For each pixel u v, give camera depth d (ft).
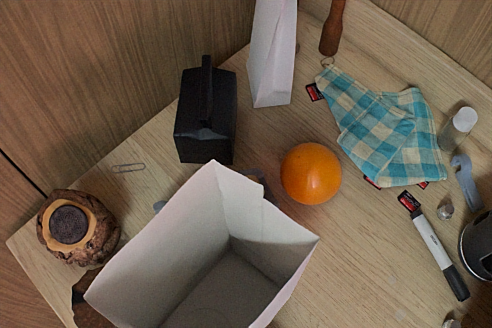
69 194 1.640
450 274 1.781
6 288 2.277
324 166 1.766
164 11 1.816
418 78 2.171
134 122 2.213
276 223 1.143
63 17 1.437
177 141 1.875
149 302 1.413
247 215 1.319
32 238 1.894
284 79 2.050
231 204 1.320
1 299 2.307
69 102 1.751
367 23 2.185
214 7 2.057
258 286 1.816
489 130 2.014
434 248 1.837
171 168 2.052
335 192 1.845
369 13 2.126
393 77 2.291
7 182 1.761
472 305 1.769
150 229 1.059
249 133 2.135
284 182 1.836
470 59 1.928
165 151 2.091
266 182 1.952
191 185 1.107
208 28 2.140
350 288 1.814
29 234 1.902
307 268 1.853
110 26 1.641
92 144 2.064
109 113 2.008
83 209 1.628
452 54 1.995
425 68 2.087
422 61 2.072
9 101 1.494
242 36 2.430
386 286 1.815
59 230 1.565
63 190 1.664
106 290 1.058
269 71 1.996
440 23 1.927
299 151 1.802
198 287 1.813
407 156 2.073
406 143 2.102
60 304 1.769
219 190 1.285
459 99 2.044
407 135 2.088
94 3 1.501
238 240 1.700
